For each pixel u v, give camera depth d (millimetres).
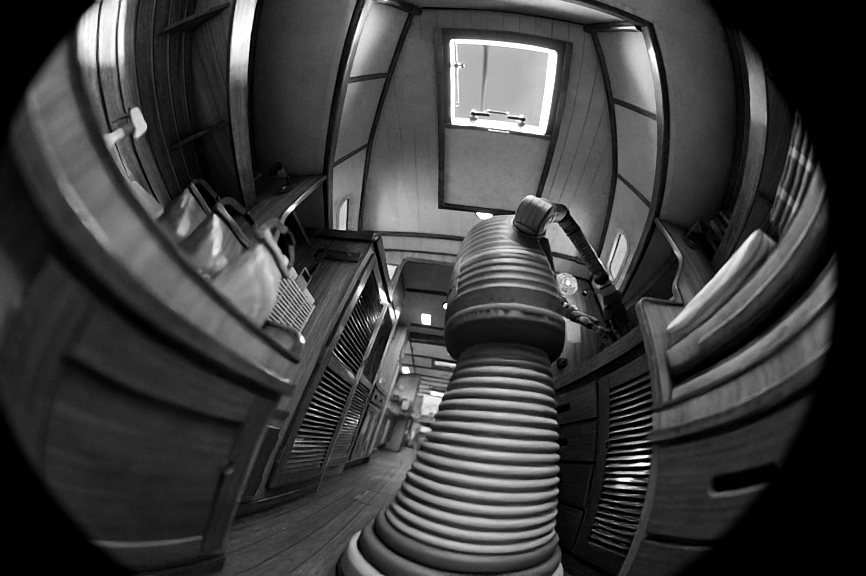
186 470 167
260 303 416
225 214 520
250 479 449
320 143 904
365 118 1041
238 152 651
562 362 1235
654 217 726
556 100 814
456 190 1391
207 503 174
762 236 118
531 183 1212
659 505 122
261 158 1017
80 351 81
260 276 426
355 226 1774
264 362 363
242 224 818
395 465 2449
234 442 266
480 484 362
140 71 217
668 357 340
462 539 264
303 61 604
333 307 974
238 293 382
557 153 1077
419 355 4104
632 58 377
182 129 510
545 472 369
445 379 5071
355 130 1041
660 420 263
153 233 165
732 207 416
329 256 1164
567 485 540
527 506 308
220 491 205
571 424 755
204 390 224
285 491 629
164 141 466
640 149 670
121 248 133
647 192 746
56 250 65
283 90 711
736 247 359
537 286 670
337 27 486
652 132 537
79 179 73
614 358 608
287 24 465
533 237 829
